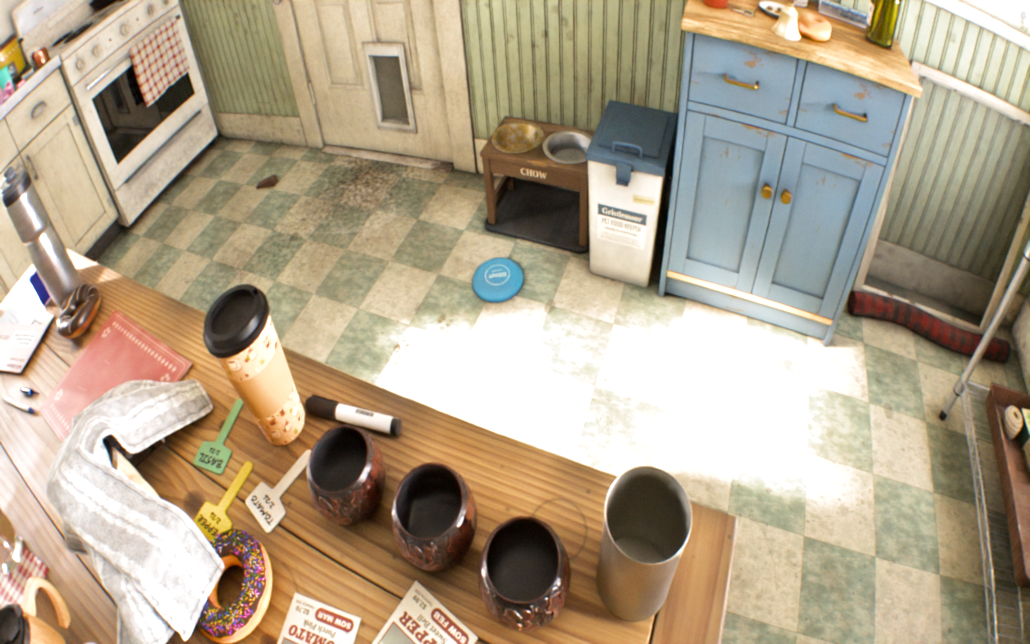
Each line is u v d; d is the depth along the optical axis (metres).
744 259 1.571
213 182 2.550
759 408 1.503
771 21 1.224
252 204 2.362
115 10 1.955
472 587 0.501
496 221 2.095
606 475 0.564
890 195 1.534
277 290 1.966
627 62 1.763
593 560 0.509
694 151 1.436
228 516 0.555
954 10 1.134
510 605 0.431
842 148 1.230
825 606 1.138
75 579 0.498
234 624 0.451
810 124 1.235
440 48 2.002
